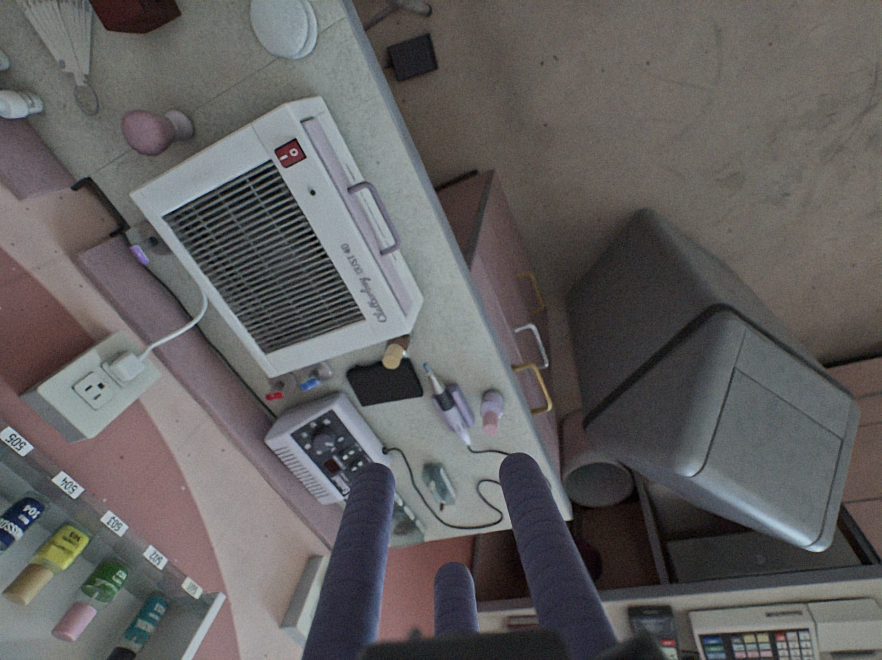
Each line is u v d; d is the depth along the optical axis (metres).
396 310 0.500
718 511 0.903
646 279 1.062
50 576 0.406
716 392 0.726
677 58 1.100
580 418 1.685
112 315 0.583
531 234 1.388
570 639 0.100
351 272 0.482
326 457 0.692
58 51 0.464
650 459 0.762
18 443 0.384
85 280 0.564
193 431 0.644
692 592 1.027
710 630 1.012
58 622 0.414
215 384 0.671
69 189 0.576
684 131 1.182
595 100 1.172
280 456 0.688
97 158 0.544
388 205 0.526
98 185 0.563
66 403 0.478
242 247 0.517
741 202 1.256
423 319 0.605
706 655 1.047
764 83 1.103
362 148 0.495
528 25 1.105
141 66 0.480
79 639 0.450
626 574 1.617
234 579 0.641
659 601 1.056
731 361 0.744
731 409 0.730
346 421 0.678
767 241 1.303
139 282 0.604
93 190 0.605
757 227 1.286
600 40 1.102
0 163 0.492
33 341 0.496
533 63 1.146
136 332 0.596
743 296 1.027
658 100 1.152
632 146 1.218
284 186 0.462
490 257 0.807
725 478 0.708
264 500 0.727
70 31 0.465
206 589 0.600
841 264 1.310
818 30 1.035
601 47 1.109
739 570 1.030
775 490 0.733
